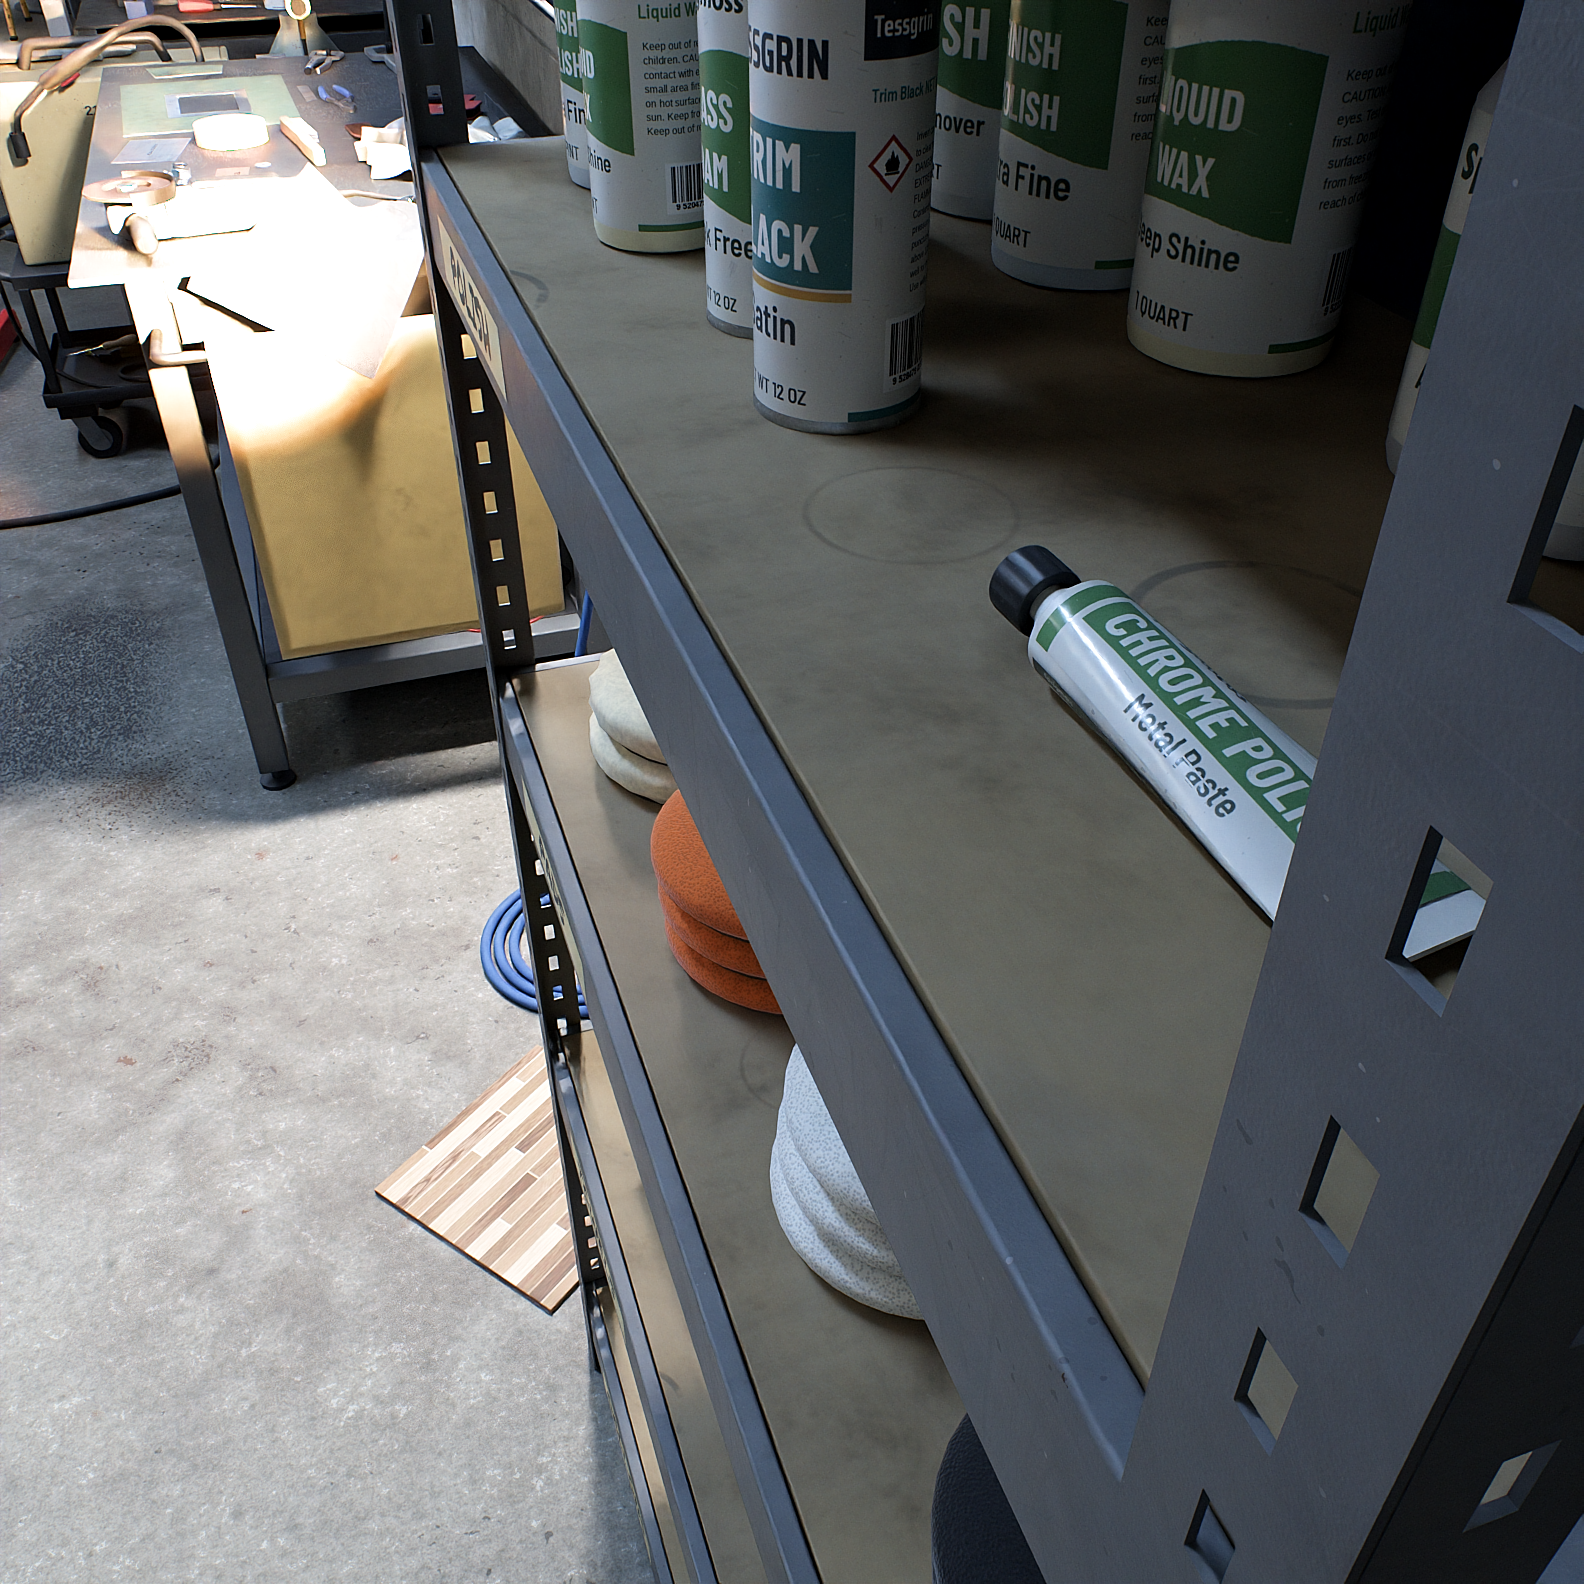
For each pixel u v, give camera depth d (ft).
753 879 1.284
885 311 1.709
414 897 7.502
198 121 8.074
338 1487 5.047
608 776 3.306
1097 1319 0.825
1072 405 1.865
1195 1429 0.633
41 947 7.192
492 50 10.163
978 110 2.396
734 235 1.973
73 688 9.040
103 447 11.669
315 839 7.874
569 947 3.084
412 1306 5.611
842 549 1.551
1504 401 0.355
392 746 8.567
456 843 7.853
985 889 1.113
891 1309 2.165
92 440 11.596
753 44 1.587
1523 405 0.350
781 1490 2.003
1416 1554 0.548
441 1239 5.853
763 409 1.823
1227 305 1.873
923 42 1.559
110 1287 5.671
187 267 6.372
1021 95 2.101
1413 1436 0.478
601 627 8.321
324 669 7.903
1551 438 0.344
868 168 1.602
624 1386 4.930
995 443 1.770
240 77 9.425
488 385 3.240
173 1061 6.602
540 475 2.076
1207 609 1.453
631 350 2.011
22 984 6.988
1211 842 1.108
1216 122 1.765
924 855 1.145
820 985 1.133
